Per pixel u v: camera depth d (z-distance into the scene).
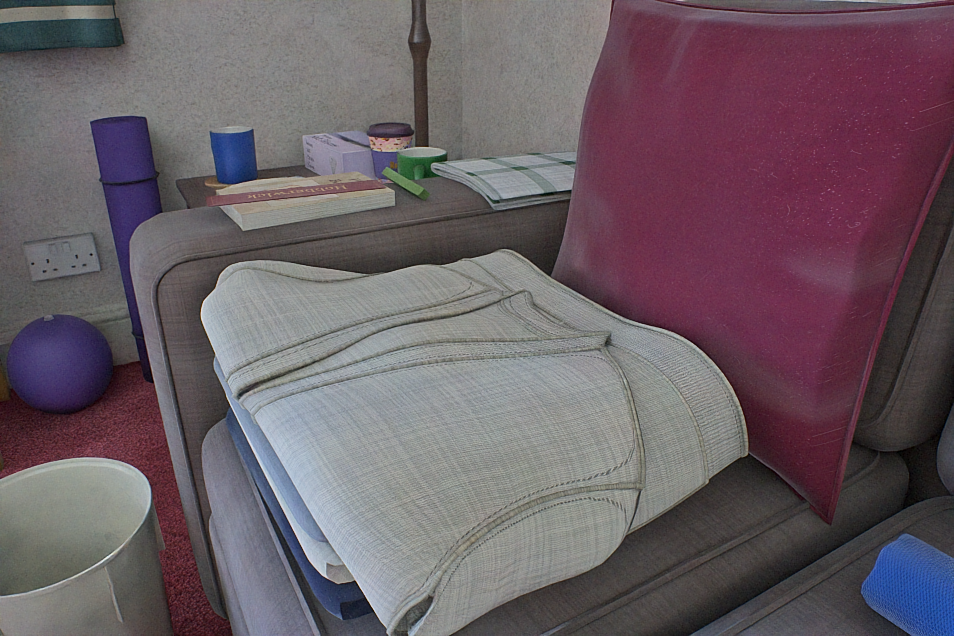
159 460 1.328
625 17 0.704
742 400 0.582
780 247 0.542
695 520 0.551
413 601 0.354
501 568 0.380
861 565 0.508
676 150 0.619
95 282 1.587
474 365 0.513
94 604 0.721
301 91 1.665
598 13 1.342
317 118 1.709
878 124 0.483
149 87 1.496
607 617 0.474
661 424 0.493
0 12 1.238
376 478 0.384
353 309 0.617
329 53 1.664
